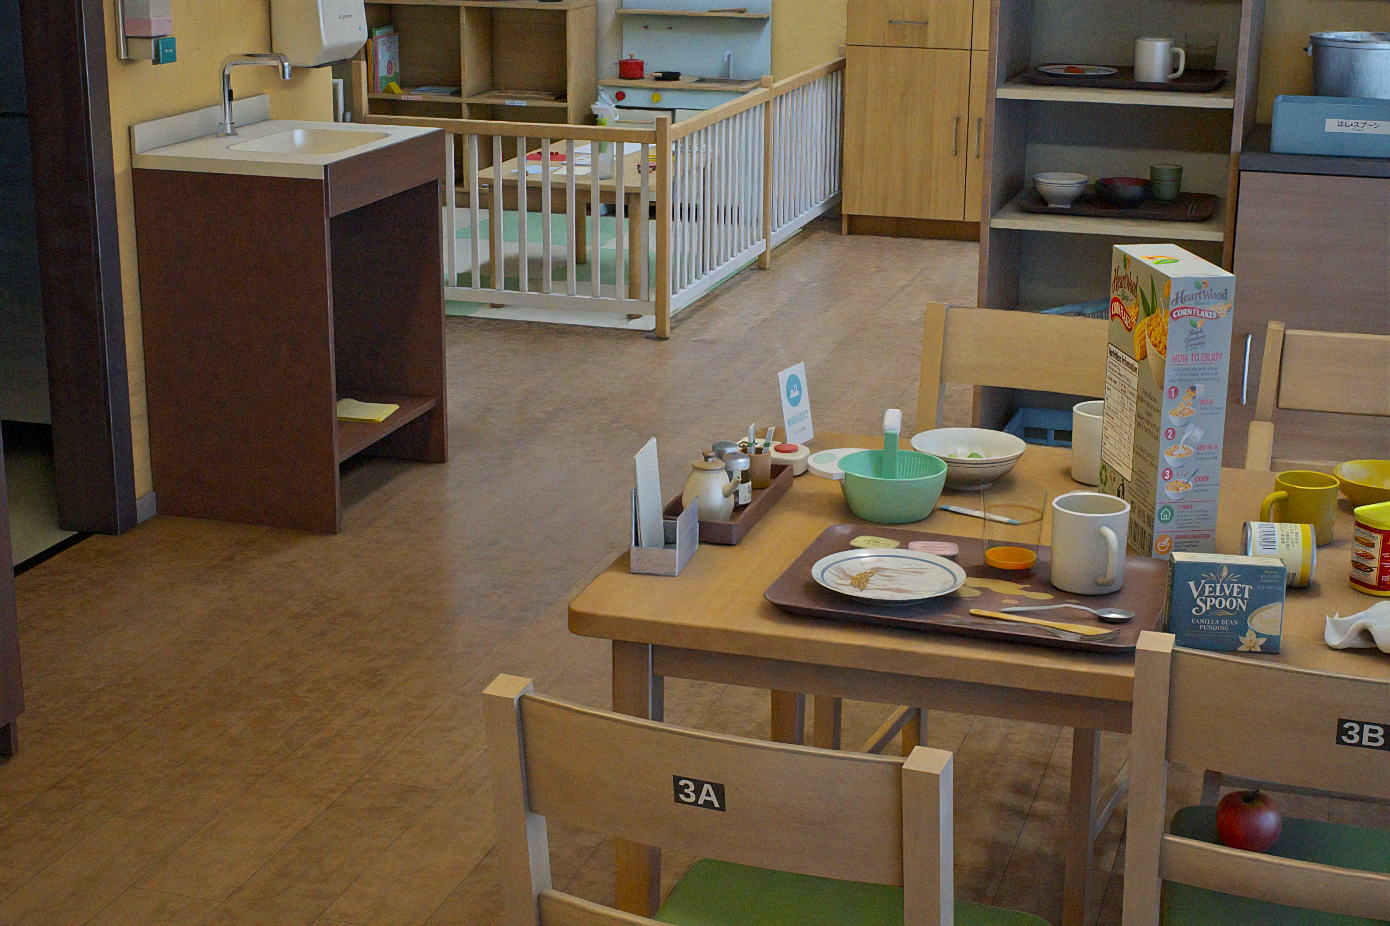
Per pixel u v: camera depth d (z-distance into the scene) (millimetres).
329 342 4680
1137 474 2441
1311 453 4375
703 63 8634
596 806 1836
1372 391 3084
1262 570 2136
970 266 7715
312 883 3234
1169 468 2380
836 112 8407
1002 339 3293
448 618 4302
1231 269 4381
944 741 3749
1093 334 3240
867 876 1761
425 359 5273
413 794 3530
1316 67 4456
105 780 3571
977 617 2230
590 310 6650
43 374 5133
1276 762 1946
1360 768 1919
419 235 5190
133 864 3287
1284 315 4319
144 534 4786
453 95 8745
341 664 4065
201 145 4823
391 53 8882
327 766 3631
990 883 3251
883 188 8165
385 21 8930
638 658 2297
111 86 4611
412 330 5262
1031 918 2206
